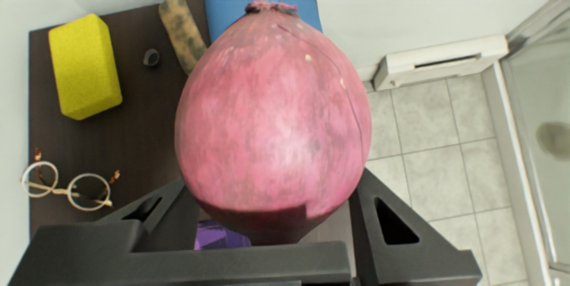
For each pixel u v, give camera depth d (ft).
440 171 3.792
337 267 0.230
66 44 1.254
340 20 2.587
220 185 0.285
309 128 0.271
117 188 1.273
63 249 0.259
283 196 0.282
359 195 0.374
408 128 3.884
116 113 1.319
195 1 1.376
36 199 1.282
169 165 1.276
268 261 0.238
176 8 1.253
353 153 0.307
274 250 0.243
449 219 3.707
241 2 1.308
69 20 1.783
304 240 1.209
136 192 1.267
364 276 0.365
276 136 0.265
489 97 3.830
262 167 0.270
